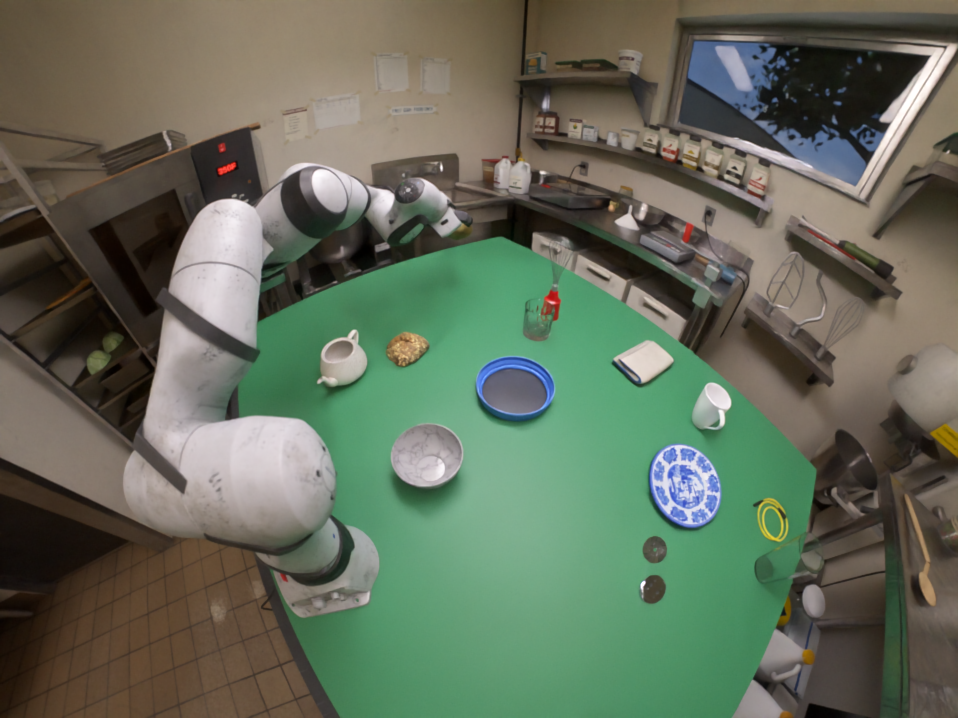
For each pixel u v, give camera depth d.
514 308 0.959
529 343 0.842
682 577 0.405
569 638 0.354
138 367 0.718
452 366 0.771
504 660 0.331
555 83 1.323
